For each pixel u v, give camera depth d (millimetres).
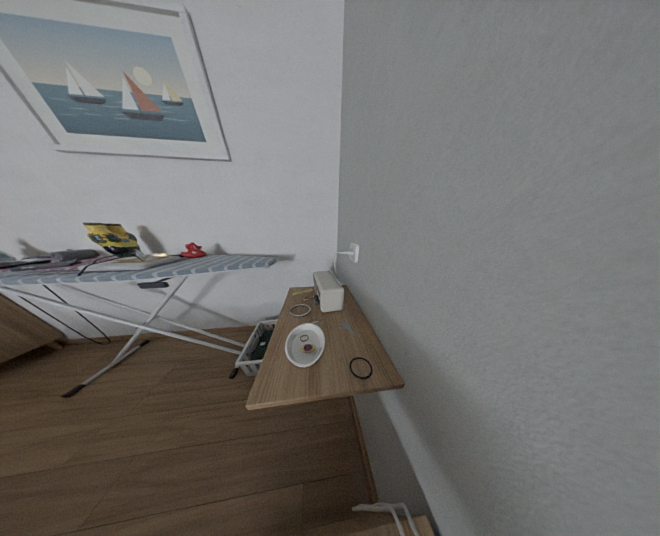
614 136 66
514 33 94
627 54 62
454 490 161
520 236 97
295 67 496
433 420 185
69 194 597
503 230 106
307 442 544
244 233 761
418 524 186
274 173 643
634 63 61
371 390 236
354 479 464
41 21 397
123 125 512
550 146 83
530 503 101
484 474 129
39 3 385
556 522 89
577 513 82
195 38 441
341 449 527
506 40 98
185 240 744
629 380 66
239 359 719
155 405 655
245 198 679
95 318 923
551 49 81
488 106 110
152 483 456
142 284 432
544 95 84
